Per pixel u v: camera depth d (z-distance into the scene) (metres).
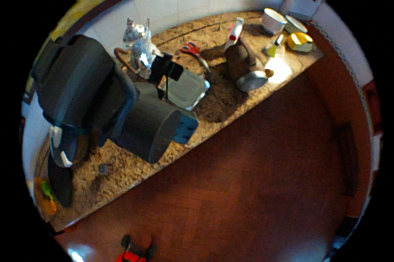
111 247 1.048
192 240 1.182
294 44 0.523
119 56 0.270
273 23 0.480
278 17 0.485
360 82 0.546
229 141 1.390
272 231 1.220
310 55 0.597
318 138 1.458
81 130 0.087
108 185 0.416
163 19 0.475
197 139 0.464
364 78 0.402
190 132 0.195
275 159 1.379
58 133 0.273
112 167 0.418
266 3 0.572
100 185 0.412
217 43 0.543
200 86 0.377
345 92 0.972
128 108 0.093
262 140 1.408
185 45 0.519
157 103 0.115
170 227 1.201
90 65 0.060
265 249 1.162
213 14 0.590
